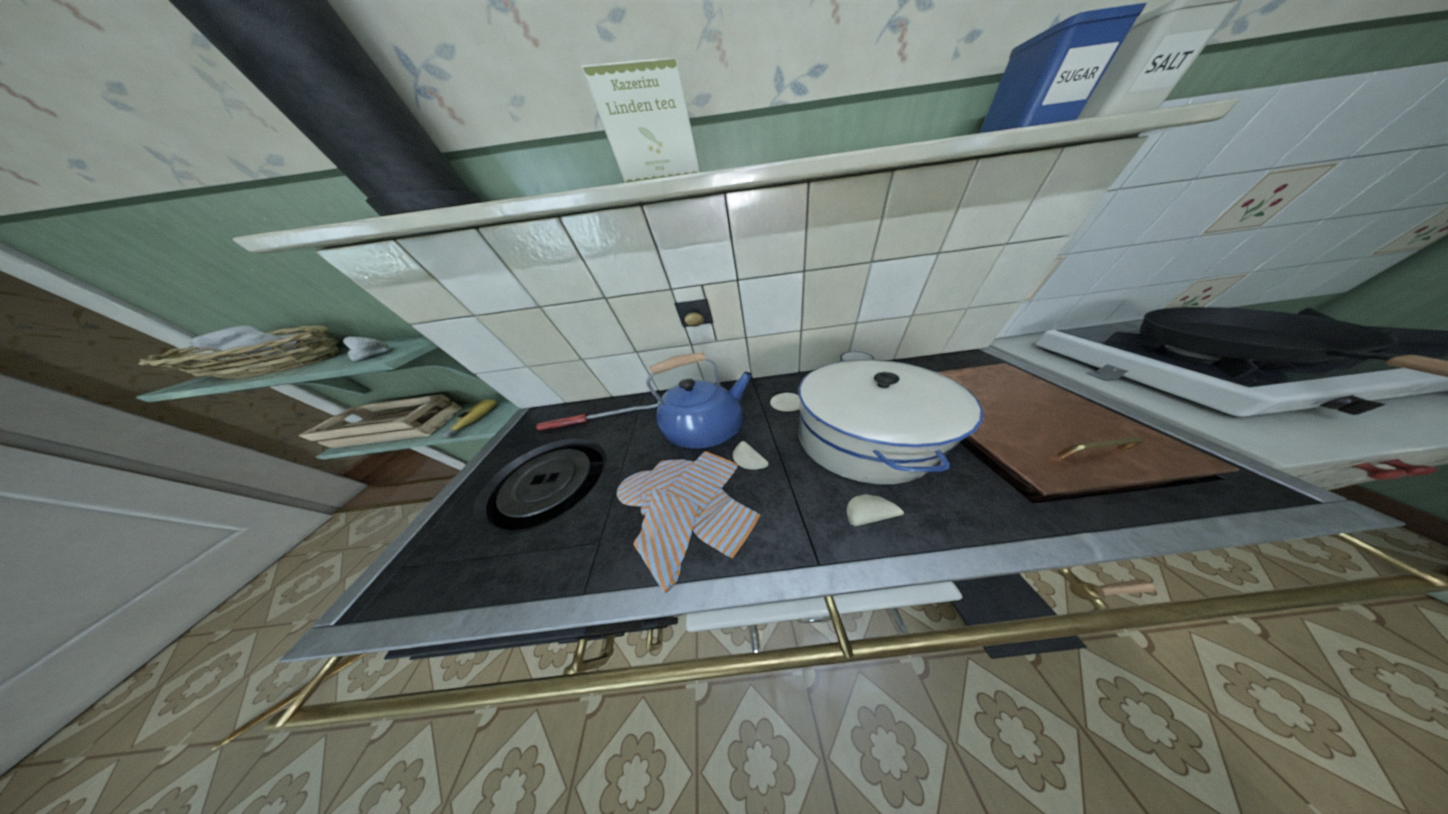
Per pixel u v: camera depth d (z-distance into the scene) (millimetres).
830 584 303
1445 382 437
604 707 703
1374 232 671
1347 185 577
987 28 373
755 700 683
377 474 1598
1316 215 623
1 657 747
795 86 398
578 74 370
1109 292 738
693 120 415
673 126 338
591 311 516
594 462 815
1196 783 527
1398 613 681
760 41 363
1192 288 754
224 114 368
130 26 313
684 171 372
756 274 490
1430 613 675
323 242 355
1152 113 332
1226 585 762
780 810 553
